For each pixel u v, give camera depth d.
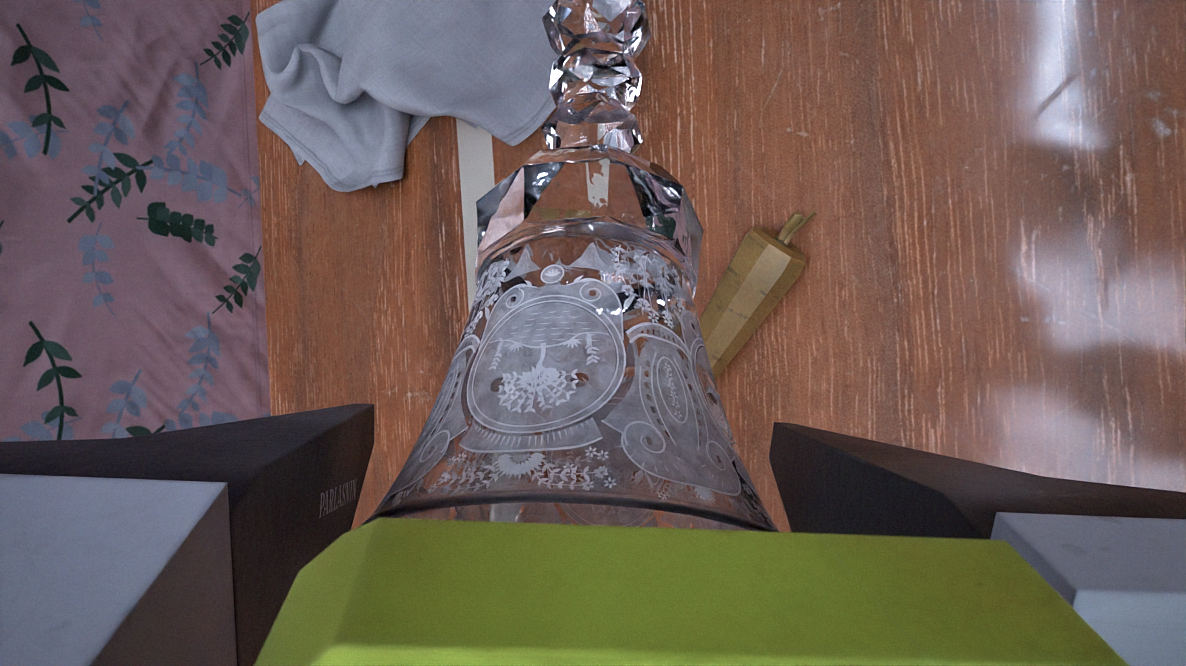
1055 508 0.077
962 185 0.395
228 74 0.628
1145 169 0.359
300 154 0.606
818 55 0.429
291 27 0.565
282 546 0.081
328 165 0.603
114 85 0.556
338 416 0.111
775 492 0.442
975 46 0.392
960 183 0.396
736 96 0.451
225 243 0.617
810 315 0.432
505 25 0.522
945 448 0.400
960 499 0.077
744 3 0.448
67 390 0.519
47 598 0.051
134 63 0.568
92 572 0.053
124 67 0.562
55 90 0.525
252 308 0.632
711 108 0.458
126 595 0.051
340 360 0.602
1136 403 0.361
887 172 0.412
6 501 0.061
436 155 0.556
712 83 0.458
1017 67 0.383
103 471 0.071
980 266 0.392
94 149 0.542
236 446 0.084
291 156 0.626
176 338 0.580
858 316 0.420
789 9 0.436
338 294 0.602
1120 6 0.363
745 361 0.449
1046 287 0.378
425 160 0.561
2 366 0.490
